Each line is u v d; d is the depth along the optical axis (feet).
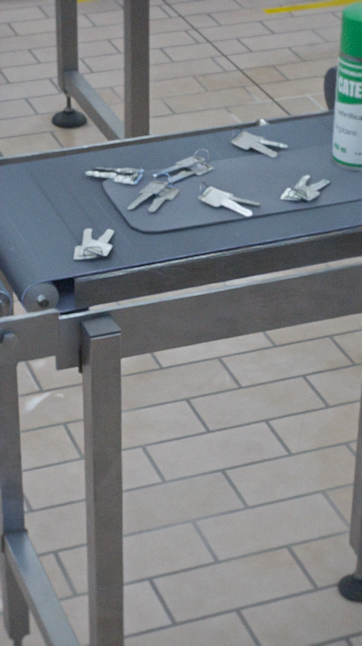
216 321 5.719
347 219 6.022
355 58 6.155
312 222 6.000
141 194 6.179
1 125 14.281
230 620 8.534
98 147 6.750
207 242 5.859
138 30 12.022
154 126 14.292
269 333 11.153
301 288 5.785
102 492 5.762
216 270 5.841
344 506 9.421
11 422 7.306
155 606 8.627
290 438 10.031
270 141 6.594
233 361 10.825
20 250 5.805
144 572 8.876
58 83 14.196
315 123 6.809
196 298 5.638
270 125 6.790
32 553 7.477
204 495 9.503
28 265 5.707
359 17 6.076
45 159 6.489
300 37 16.314
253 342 11.045
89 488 5.797
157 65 15.595
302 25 16.626
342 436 10.056
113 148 6.779
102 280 5.682
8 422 7.300
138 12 11.950
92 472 5.712
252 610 8.606
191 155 6.524
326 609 8.619
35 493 9.505
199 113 14.561
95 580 5.963
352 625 8.508
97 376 5.503
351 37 6.121
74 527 9.223
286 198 6.135
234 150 6.567
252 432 10.085
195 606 8.630
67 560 8.961
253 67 15.572
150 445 9.950
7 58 15.723
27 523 9.251
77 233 5.921
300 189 6.082
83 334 5.491
